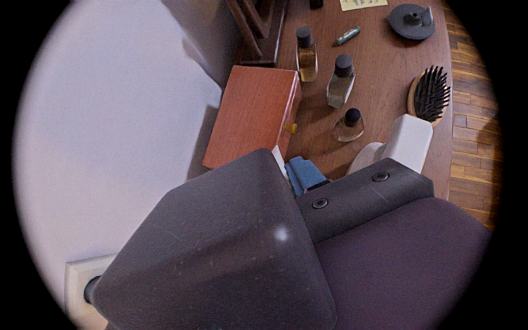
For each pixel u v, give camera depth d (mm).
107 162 261
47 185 194
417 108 333
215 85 469
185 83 377
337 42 405
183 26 343
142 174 319
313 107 403
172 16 315
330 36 419
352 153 368
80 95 214
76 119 215
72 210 224
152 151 332
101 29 218
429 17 348
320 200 59
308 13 443
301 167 100
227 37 480
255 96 352
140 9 260
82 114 220
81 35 198
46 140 188
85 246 243
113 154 267
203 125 452
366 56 390
